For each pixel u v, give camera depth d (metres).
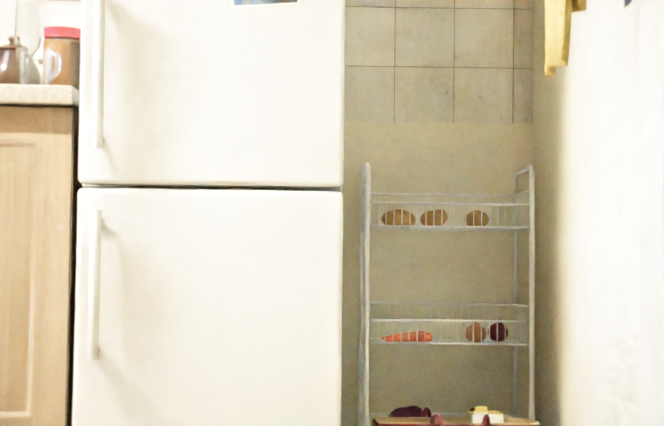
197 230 3.138
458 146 3.808
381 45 3.815
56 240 3.183
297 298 3.138
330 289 3.141
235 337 3.128
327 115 3.162
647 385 1.948
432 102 3.812
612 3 2.911
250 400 3.122
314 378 3.130
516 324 3.692
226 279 3.134
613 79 2.890
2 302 3.173
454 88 3.816
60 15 3.789
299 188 3.215
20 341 3.174
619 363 2.808
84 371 3.113
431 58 3.818
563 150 3.393
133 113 3.147
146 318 3.124
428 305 3.782
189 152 3.146
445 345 3.778
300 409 3.125
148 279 3.128
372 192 3.793
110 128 3.143
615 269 2.849
